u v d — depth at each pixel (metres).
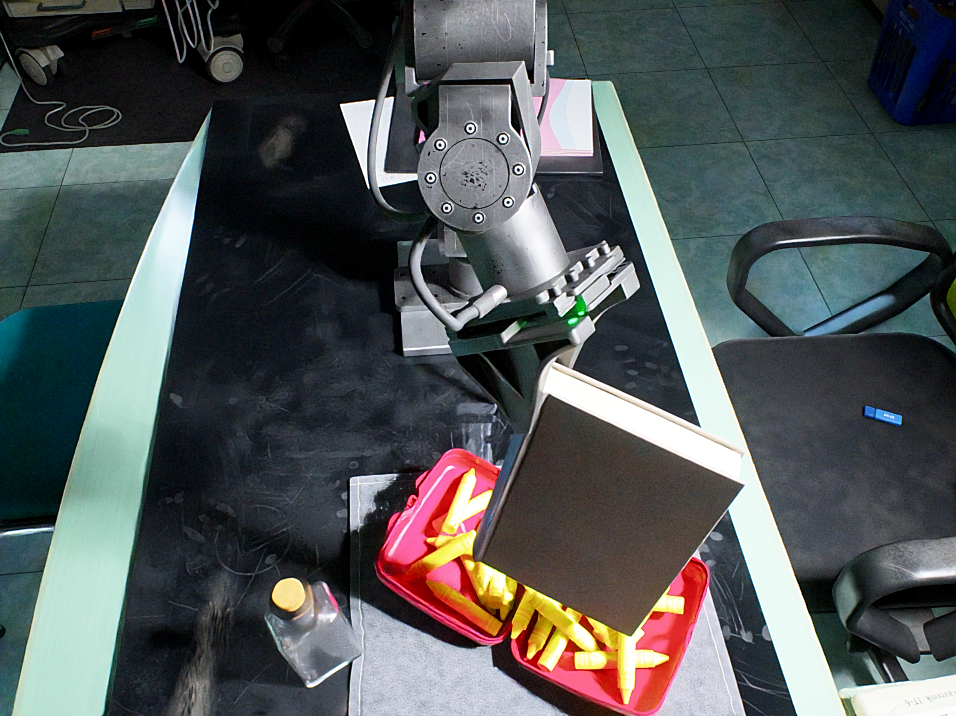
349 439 0.910
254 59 2.765
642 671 0.722
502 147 0.405
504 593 0.771
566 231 1.125
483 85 0.406
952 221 2.256
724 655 0.756
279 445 0.905
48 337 1.385
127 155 2.444
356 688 0.737
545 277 0.492
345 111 1.297
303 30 2.883
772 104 2.607
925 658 1.503
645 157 2.437
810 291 2.089
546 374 0.518
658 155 2.443
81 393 1.310
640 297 1.046
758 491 0.878
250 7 2.813
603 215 1.146
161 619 0.781
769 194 2.329
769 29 2.895
